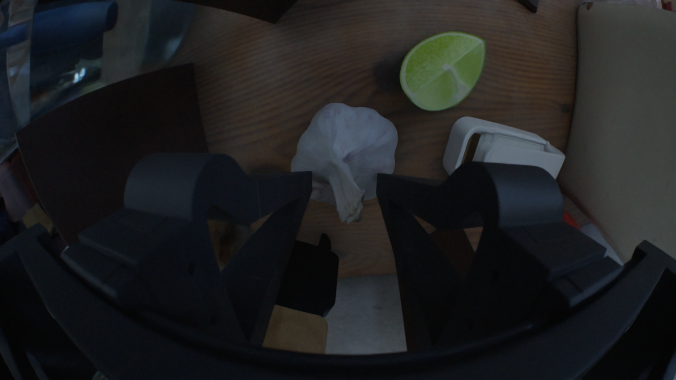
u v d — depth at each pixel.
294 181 0.077
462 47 0.086
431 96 0.101
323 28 0.103
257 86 0.121
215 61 0.111
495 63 0.107
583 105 0.098
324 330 0.094
